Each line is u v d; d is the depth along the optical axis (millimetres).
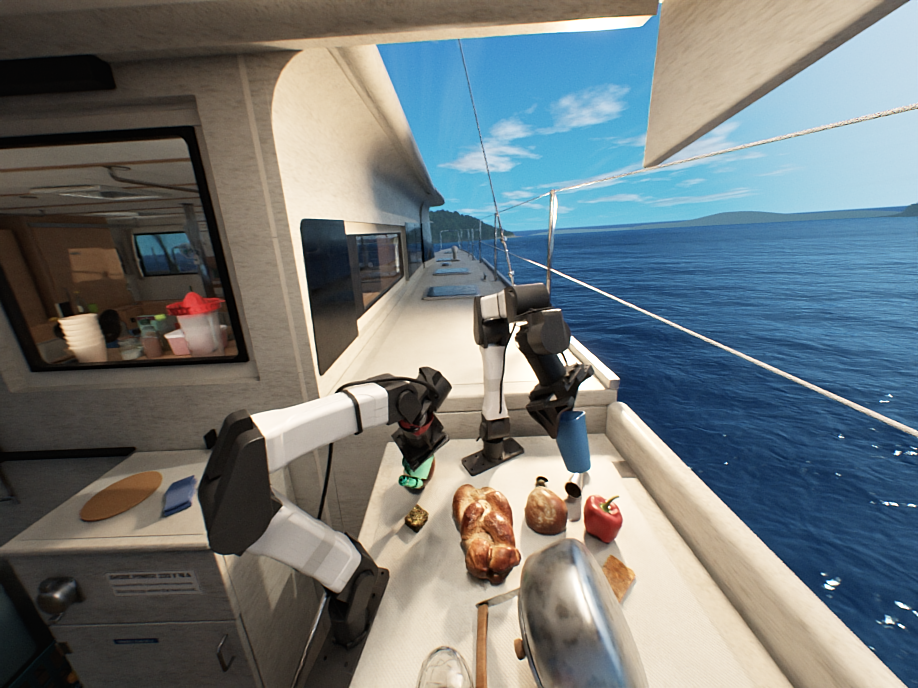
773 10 487
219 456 370
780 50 479
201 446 1092
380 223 2013
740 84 547
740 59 545
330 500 1153
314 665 495
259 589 924
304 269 964
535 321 534
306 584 1197
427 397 569
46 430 1078
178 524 796
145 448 1096
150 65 783
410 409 516
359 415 457
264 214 879
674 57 702
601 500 698
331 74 908
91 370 1061
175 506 821
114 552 750
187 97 815
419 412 558
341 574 475
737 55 550
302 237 949
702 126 638
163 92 799
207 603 812
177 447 1094
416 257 3853
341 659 501
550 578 425
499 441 898
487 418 852
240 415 389
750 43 526
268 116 812
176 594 803
